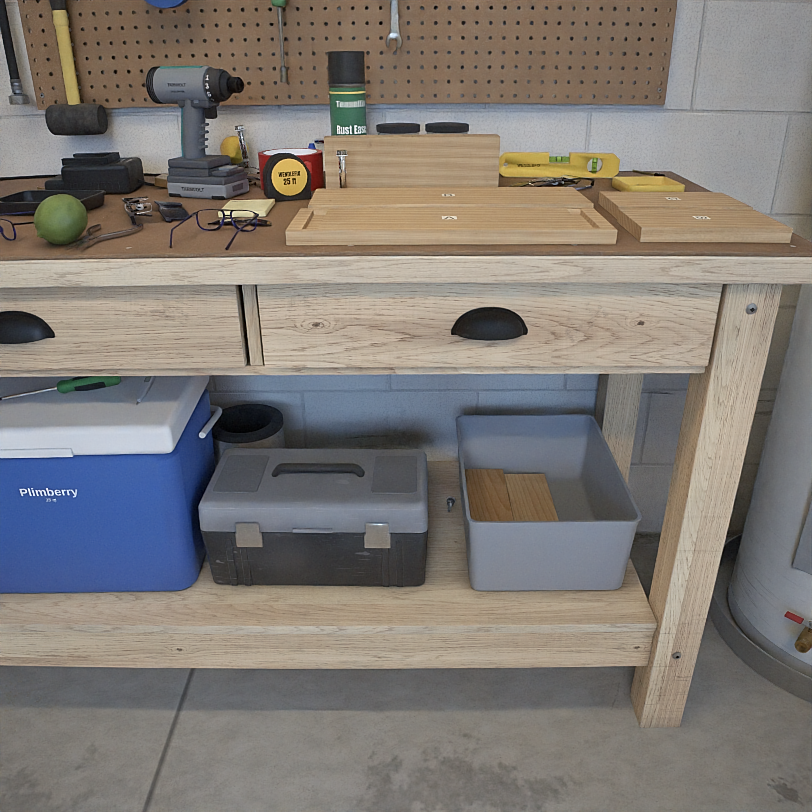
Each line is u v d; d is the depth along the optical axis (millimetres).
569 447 1616
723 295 974
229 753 1296
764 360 1008
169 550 1270
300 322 990
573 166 1386
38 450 1154
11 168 1472
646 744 1309
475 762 1280
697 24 1358
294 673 1466
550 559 1279
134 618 1255
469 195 1130
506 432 1601
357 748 1307
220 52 1357
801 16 1350
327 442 1763
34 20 1327
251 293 987
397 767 1272
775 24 1357
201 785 1238
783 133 1446
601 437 1498
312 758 1288
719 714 1366
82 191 1187
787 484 1364
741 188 1496
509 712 1378
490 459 1627
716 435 1061
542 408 1724
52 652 1277
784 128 1442
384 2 1321
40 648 1272
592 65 1369
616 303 979
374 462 1371
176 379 1312
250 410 1628
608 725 1348
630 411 1599
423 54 1360
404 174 1263
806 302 1288
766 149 1461
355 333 997
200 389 1350
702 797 1211
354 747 1309
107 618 1254
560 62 1367
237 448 1428
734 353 1003
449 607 1281
